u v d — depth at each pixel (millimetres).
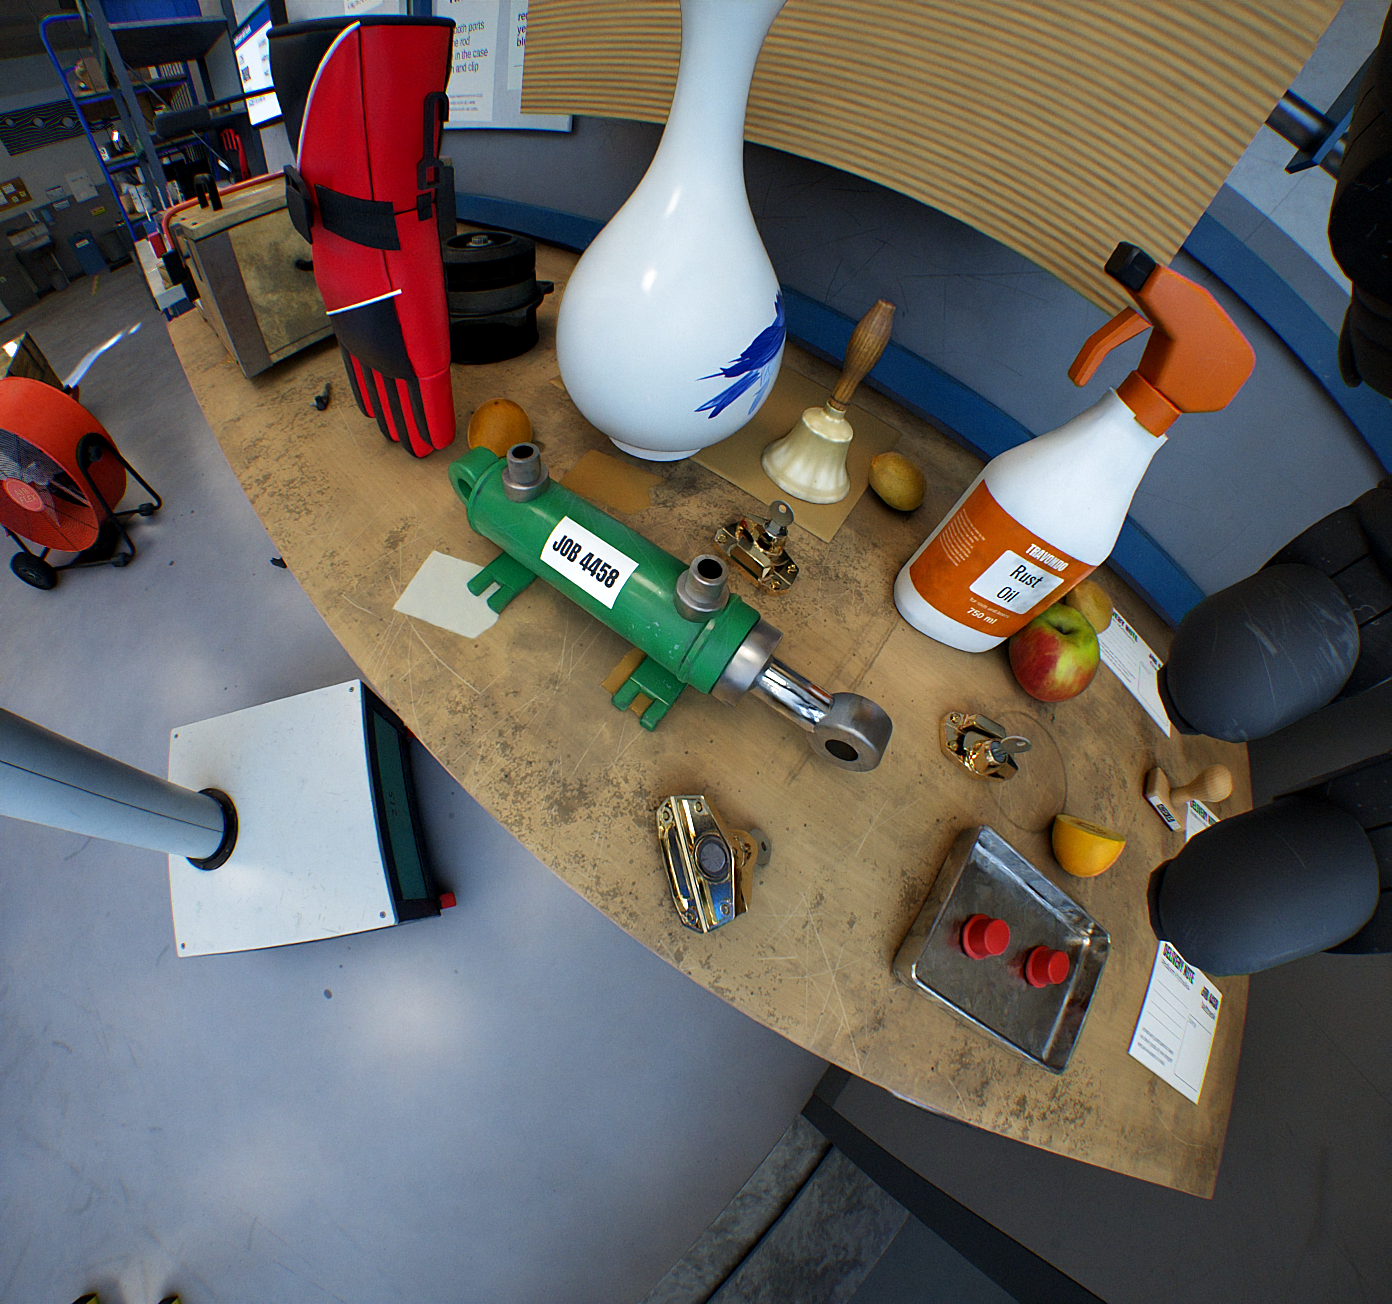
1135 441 163
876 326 256
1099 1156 124
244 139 784
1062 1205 197
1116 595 420
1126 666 356
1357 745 223
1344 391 152
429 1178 471
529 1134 592
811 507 358
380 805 680
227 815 541
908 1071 164
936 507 403
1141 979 197
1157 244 134
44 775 202
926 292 407
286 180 117
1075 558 215
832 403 317
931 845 234
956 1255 261
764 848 219
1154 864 249
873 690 281
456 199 596
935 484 425
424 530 275
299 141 96
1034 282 329
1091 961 194
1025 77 112
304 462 284
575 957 831
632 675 246
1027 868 217
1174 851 259
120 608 872
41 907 387
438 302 193
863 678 284
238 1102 411
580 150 472
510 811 203
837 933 201
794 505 355
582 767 222
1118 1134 132
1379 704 208
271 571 1106
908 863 227
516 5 285
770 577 302
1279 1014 165
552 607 266
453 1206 445
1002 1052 170
